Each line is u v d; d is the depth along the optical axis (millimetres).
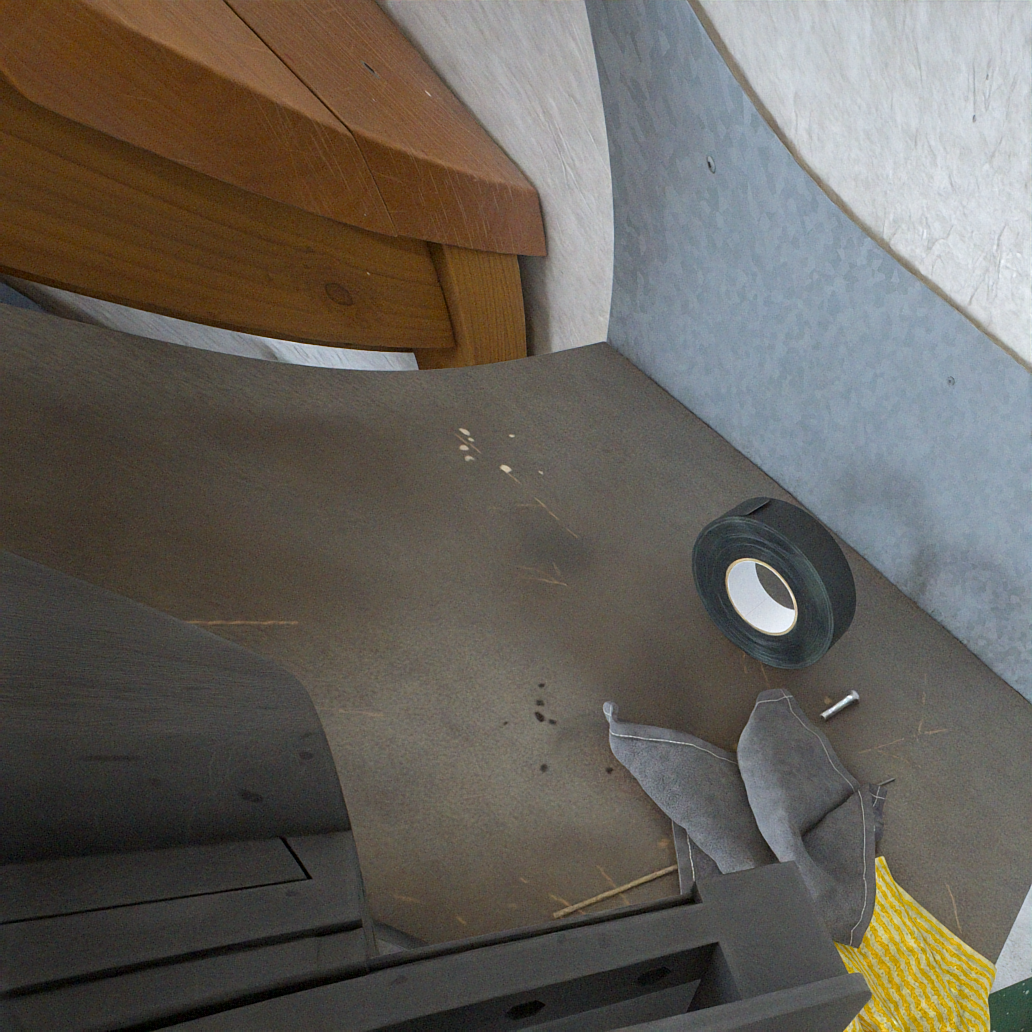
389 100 624
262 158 569
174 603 421
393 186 610
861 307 587
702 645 591
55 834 65
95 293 642
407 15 668
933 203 537
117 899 65
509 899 425
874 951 517
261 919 66
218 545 445
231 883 67
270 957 65
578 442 630
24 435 443
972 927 591
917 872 590
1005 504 648
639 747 499
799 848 485
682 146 574
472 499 545
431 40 668
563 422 632
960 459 640
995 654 761
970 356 577
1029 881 649
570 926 83
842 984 83
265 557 452
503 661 496
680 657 575
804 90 539
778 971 88
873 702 659
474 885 419
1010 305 561
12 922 63
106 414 463
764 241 585
